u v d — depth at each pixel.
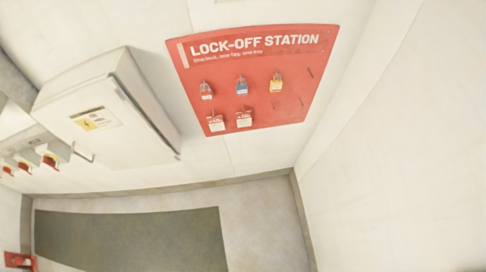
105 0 0.280
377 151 0.549
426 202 0.336
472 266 0.139
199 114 0.734
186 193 1.800
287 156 1.395
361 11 0.419
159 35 0.415
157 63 0.492
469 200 0.201
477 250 0.143
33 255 1.175
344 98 0.709
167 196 1.782
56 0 0.209
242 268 1.457
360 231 0.669
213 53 0.492
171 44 0.435
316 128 1.051
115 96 0.384
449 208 0.257
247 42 0.479
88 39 0.346
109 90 0.362
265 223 1.657
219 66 0.539
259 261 1.487
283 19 0.440
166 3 0.343
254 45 0.491
